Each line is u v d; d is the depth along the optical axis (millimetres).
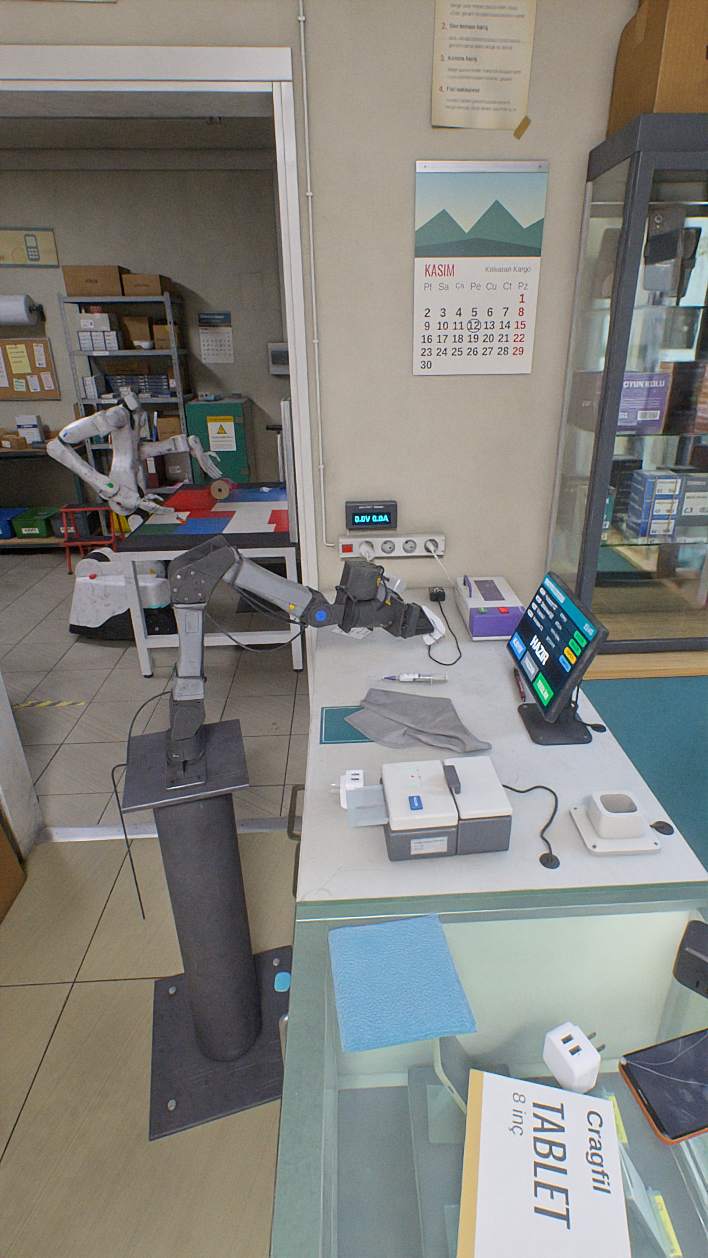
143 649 3133
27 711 2926
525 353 1528
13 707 2959
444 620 1557
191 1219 1230
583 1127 521
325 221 1399
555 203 1408
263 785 2423
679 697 1546
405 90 1311
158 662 3355
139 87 1282
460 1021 640
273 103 1360
